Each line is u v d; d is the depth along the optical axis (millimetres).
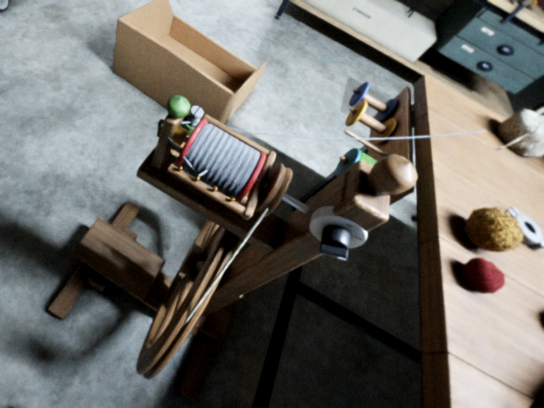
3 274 914
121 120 1377
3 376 785
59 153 1197
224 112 1321
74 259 997
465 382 366
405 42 2150
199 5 2148
